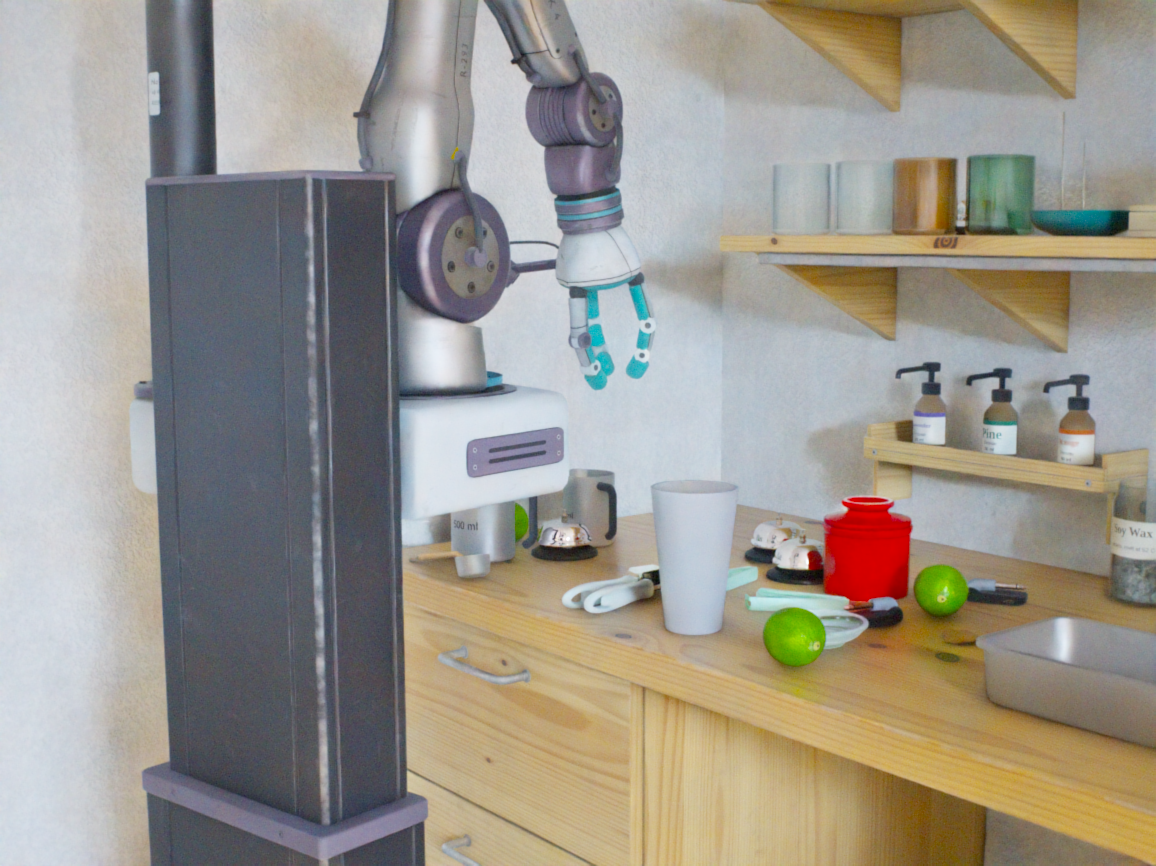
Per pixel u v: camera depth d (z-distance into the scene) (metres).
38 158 1.703
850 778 1.843
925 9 1.926
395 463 1.094
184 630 1.156
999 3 1.709
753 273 2.277
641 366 1.406
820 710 1.343
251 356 1.067
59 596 1.773
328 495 1.050
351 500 1.065
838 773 1.829
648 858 1.661
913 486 2.070
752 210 2.267
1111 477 1.735
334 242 1.032
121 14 1.740
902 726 1.284
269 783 1.108
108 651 1.816
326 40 1.897
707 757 1.697
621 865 1.659
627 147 2.195
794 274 1.945
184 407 1.123
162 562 1.162
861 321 2.038
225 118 1.830
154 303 1.133
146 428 1.209
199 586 1.135
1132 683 1.213
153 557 1.837
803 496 2.236
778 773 1.767
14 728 1.757
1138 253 1.445
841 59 1.948
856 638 1.564
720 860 1.727
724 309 2.334
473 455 1.141
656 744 1.649
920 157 2.010
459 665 1.805
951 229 1.802
